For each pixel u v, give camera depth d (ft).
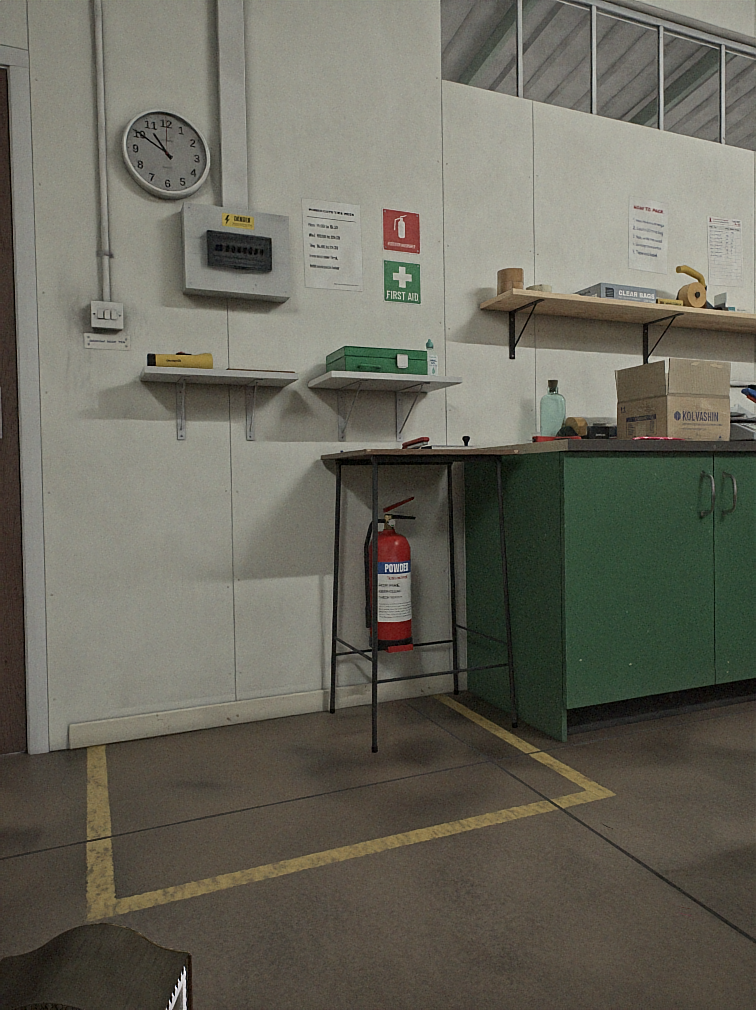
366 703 8.044
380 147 8.064
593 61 9.428
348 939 3.935
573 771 6.136
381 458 6.713
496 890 4.378
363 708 7.938
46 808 5.613
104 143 6.874
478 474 8.153
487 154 8.614
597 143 9.258
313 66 7.744
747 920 4.056
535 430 8.943
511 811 5.414
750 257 10.366
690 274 9.354
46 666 6.789
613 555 6.944
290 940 3.936
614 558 6.949
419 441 7.770
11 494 6.697
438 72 8.340
